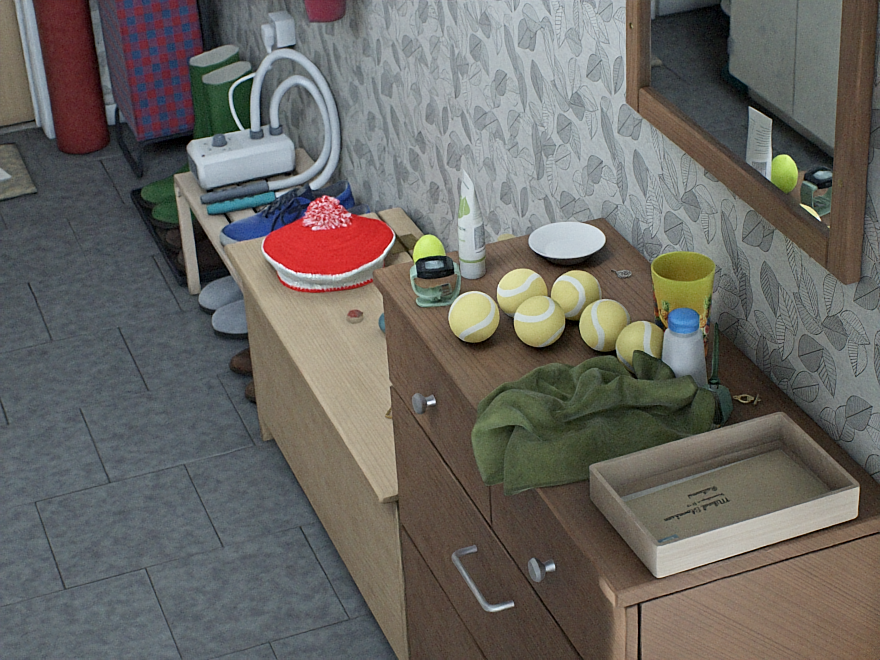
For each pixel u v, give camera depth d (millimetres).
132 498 3701
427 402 2564
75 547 3574
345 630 3324
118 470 3785
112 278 4478
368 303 3402
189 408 3969
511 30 2965
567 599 2225
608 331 2413
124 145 5091
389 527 2988
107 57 5018
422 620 2915
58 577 3495
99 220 4743
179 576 3479
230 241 3883
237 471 3762
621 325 2417
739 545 2066
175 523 3623
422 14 3366
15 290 4453
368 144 3894
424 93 3460
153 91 4817
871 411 2157
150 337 4232
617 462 2164
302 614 3367
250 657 3273
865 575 2158
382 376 3186
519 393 2285
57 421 3953
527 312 2436
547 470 2209
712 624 2104
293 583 3444
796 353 2300
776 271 2300
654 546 2025
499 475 2269
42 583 3481
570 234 2709
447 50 3281
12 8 5102
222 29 4974
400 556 2967
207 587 3447
